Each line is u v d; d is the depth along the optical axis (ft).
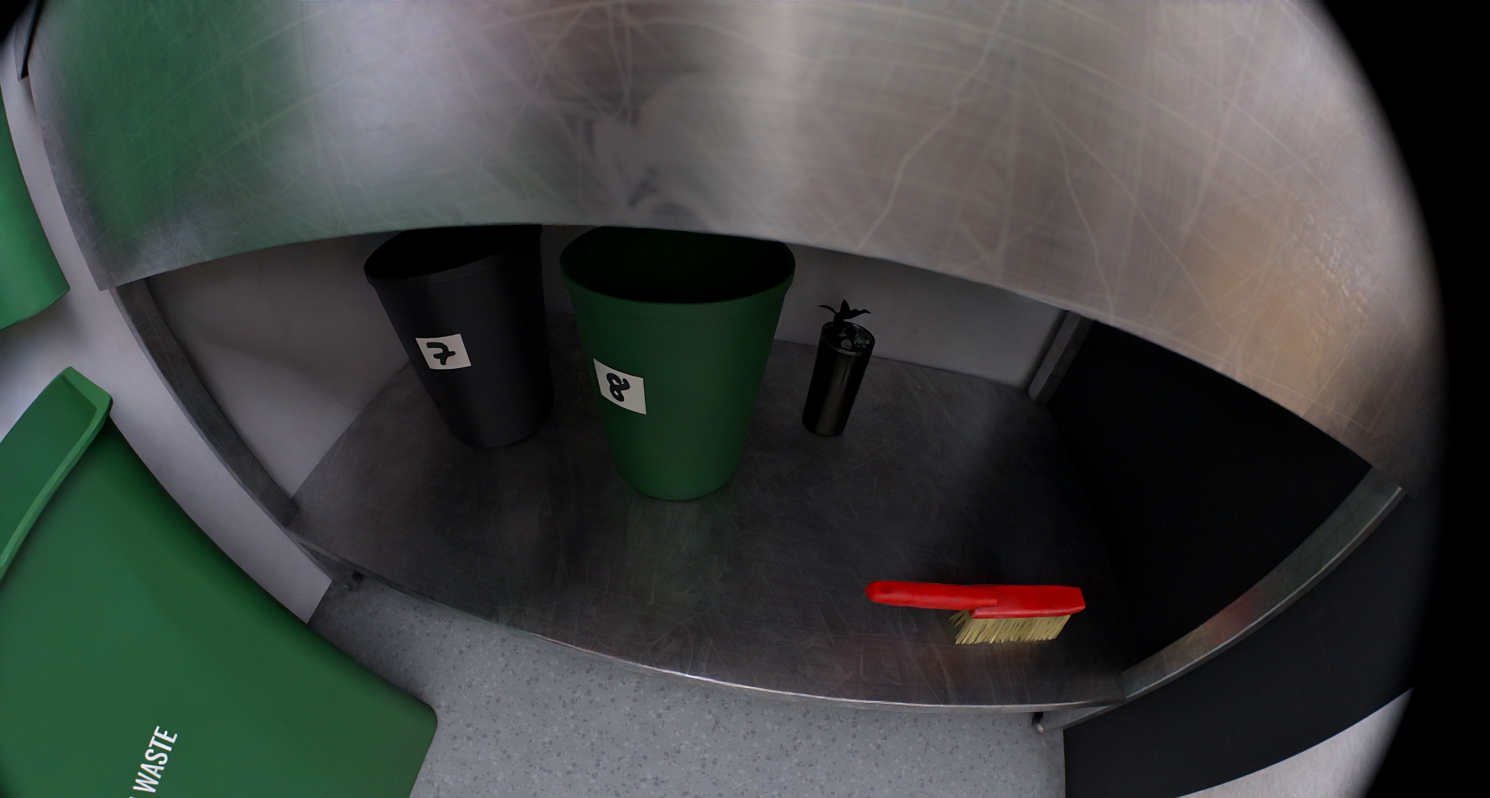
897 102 0.196
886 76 0.187
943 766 1.441
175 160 0.281
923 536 1.591
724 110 0.226
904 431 2.002
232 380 1.334
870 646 1.298
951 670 1.206
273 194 0.315
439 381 1.593
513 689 1.757
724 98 0.221
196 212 0.341
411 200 0.307
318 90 0.234
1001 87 0.167
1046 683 1.108
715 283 1.654
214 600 0.611
